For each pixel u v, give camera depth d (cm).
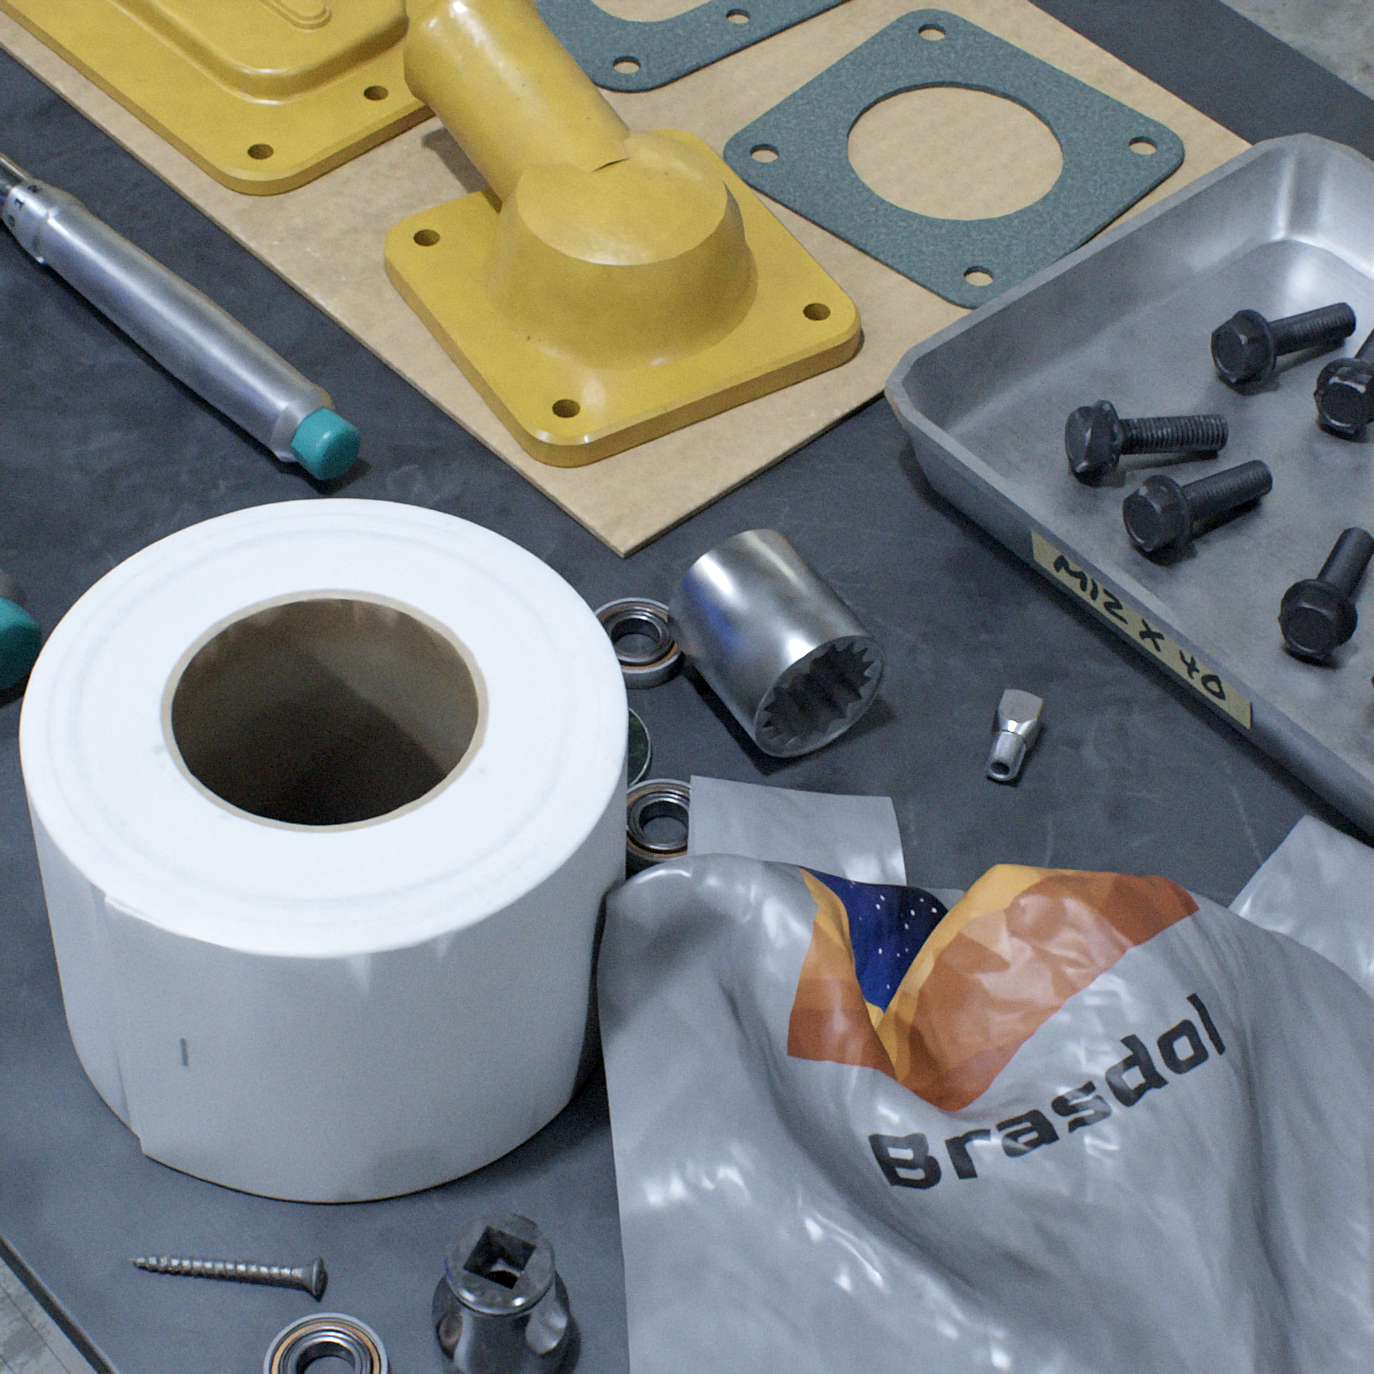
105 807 83.2
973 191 116.5
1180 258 112.7
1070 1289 83.6
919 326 111.6
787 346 109.0
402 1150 86.9
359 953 80.7
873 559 104.8
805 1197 87.5
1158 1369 83.3
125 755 84.4
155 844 82.5
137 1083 86.5
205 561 89.0
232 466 106.7
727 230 108.4
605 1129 90.1
